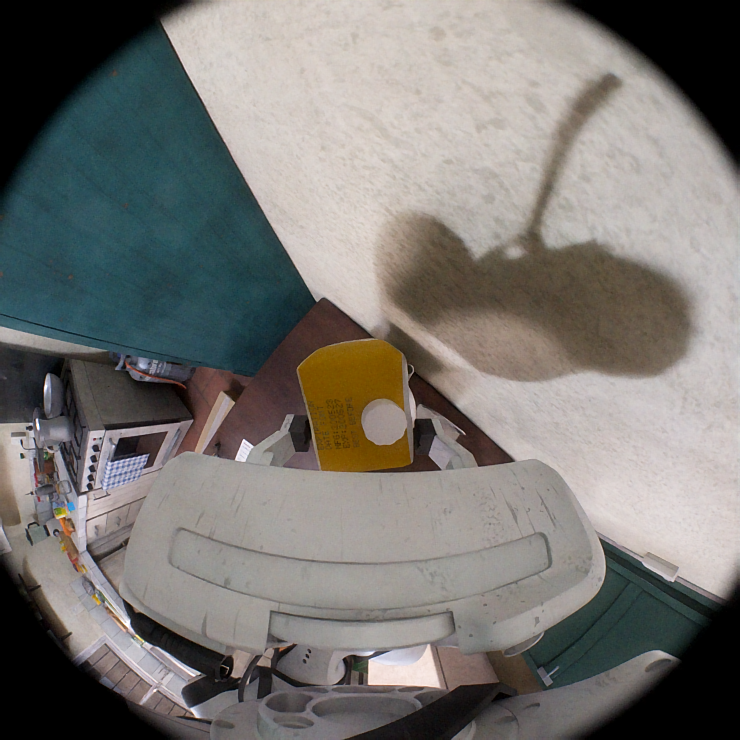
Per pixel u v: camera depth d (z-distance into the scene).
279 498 0.070
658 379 0.070
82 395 0.473
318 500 0.072
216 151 0.160
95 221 0.084
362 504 0.072
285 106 0.085
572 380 0.153
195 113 0.088
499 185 0.079
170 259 0.232
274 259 0.457
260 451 0.097
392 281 0.268
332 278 0.426
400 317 0.356
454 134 0.066
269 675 0.112
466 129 0.060
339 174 0.144
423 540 0.060
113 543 0.641
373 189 0.142
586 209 0.054
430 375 0.530
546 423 0.254
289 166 0.164
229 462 0.080
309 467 0.569
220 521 0.056
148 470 0.954
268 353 0.758
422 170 0.101
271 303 0.575
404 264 0.216
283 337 0.776
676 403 0.060
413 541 0.060
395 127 0.079
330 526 0.063
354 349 0.112
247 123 0.113
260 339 0.652
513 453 0.535
